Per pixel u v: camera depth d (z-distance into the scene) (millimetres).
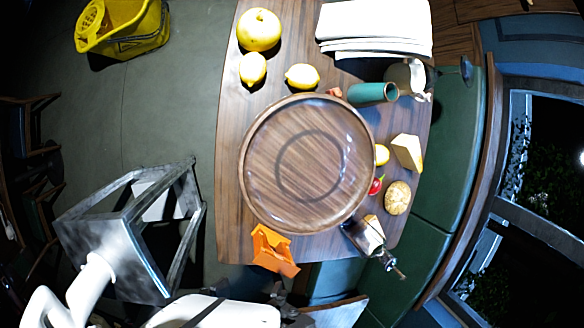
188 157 1006
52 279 785
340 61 384
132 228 362
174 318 89
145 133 945
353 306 649
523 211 330
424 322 583
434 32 654
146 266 370
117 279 351
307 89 355
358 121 365
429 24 202
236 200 412
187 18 818
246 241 445
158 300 400
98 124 820
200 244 1212
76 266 297
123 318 1228
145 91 879
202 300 130
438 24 610
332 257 524
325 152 379
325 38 334
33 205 376
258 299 1478
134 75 827
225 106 357
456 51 554
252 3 306
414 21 216
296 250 486
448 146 590
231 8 868
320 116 358
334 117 364
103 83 761
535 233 244
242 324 100
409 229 751
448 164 590
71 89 656
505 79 396
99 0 312
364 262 987
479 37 399
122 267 348
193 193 979
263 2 311
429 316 572
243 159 322
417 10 206
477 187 496
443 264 590
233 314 112
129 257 348
